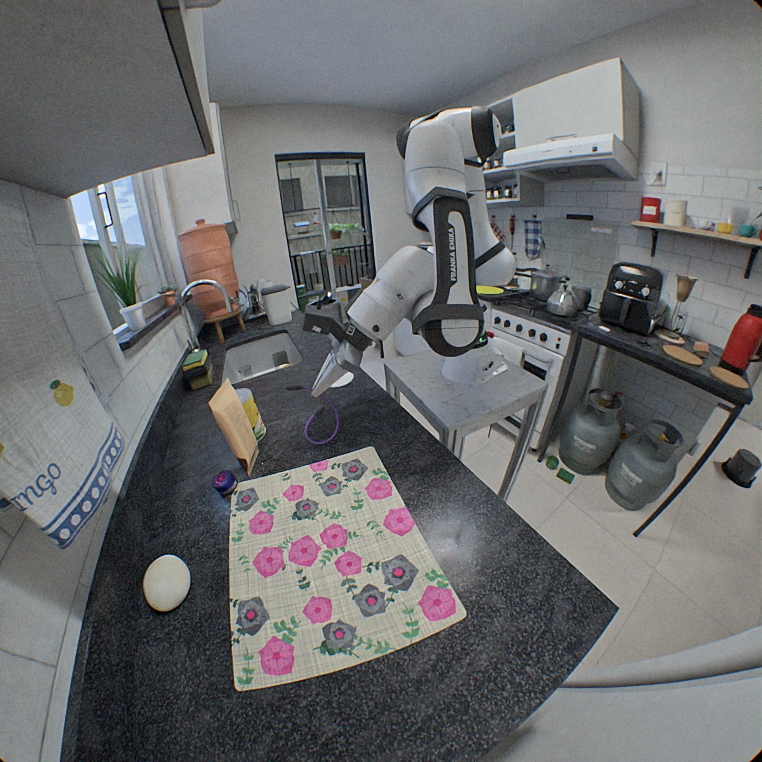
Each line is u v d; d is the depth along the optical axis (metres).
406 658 0.187
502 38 0.692
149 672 0.141
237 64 0.785
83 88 0.085
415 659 0.185
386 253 2.316
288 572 0.283
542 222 1.395
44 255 0.205
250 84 0.998
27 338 0.136
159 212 0.882
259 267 1.871
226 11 0.432
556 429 1.473
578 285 1.237
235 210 1.584
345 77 1.120
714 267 0.604
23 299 0.132
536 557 0.263
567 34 0.543
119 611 0.172
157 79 0.123
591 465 1.181
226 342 1.165
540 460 1.400
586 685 0.225
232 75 0.863
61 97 0.078
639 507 0.934
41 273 0.162
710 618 0.380
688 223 0.642
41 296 0.160
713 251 0.585
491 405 0.642
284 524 0.351
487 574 0.260
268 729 0.119
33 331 0.145
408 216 2.237
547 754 0.126
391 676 0.171
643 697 0.109
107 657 0.118
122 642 0.148
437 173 0.333
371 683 0.166
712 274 0.622
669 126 0.507
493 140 0.339
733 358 0.483
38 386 0.143
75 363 0.213
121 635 0.153
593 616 0.177
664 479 0.789
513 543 0.289
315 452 0.491
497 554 0.281
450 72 1.075
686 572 0.582
